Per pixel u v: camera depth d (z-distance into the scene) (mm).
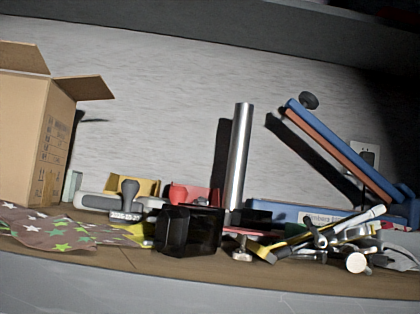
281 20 795
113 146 931
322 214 728
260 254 319
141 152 934
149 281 231
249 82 970
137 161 931
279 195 944
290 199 944
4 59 498
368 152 910
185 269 268
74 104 660
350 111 979
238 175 736
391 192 767
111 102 943
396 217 740
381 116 984
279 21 801
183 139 944
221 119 955
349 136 972
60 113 593
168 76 959
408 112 990
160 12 839
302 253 395
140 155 933
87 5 846
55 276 227
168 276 238
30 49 469
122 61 956
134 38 964
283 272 307
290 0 730
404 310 238
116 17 894
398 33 756
